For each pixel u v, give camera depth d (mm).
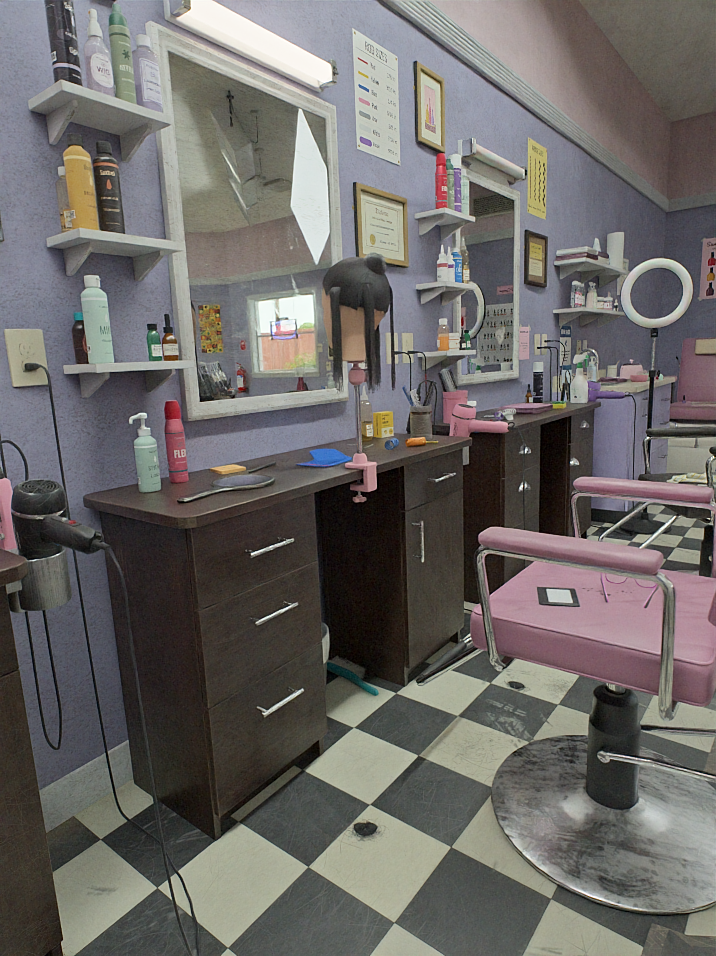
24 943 1075
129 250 1475
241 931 1215
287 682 1572
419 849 1398
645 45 4436
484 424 2240
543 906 1241
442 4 2604
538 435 2813
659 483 1558
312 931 1209
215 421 1824
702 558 2698
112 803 1589
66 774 1541
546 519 3341
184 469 1607
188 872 1362
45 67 1359
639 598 1353
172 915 1257
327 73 1969
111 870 1376
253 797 1586
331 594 2226
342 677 2167
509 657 1320
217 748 1399
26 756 1049
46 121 1370
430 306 2734
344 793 1589
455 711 1931
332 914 1244
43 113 1358
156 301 1631
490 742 1770
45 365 1409
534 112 3422
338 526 2144
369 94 2263
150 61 1408
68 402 1465
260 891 1305
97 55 1311
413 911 1243
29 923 1079
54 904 1113
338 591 2201
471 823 1469
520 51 3234
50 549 1077
